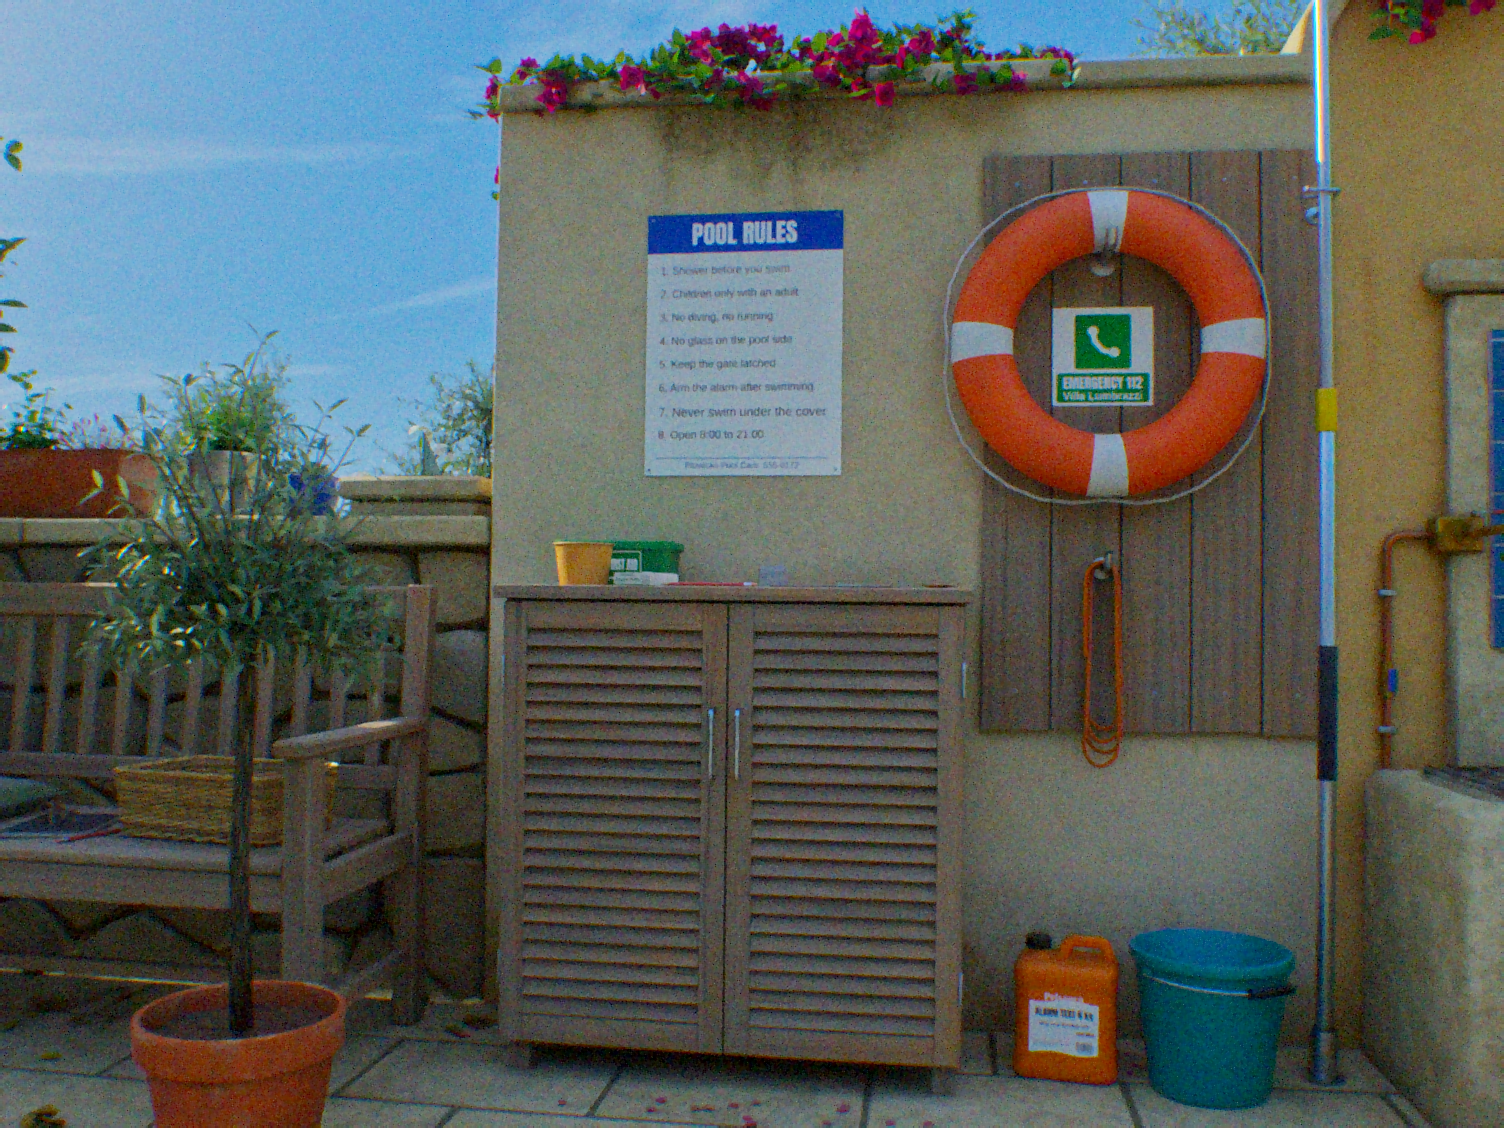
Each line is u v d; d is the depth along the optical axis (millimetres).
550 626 2342
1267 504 2541
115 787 2915
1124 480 2476
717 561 2709
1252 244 2559
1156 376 2578
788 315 2700
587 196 2772
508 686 2350
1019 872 2605
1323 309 2379
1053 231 2506
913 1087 2301
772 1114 2170
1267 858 2539
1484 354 2467
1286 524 2535
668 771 2310
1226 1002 2180
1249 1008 2182
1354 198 2553
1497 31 2523
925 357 2662
